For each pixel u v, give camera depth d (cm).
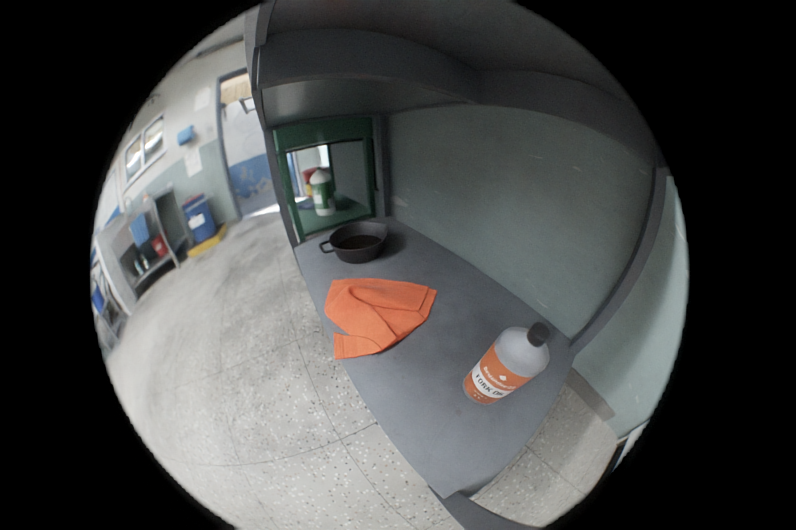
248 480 16.8
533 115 25.4
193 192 121.1
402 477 27.6
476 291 55.5
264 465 24.3
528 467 20.5
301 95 25.2
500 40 8.2
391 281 60.1
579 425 22.9
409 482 26.1
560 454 18.3
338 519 13.9
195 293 82.6
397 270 65.2
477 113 38.6
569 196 28.7
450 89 26.9
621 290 17.9
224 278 94.4
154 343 43.1
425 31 11.6
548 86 14.2
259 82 11.7
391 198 99.7
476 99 31.2
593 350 29.3
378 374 37.3
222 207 158.1
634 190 10.0
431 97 36.7
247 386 45.6
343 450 34.1
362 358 40.5
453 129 49.0
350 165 127.0
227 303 77.0
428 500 20.5
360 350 41.6
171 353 44.4
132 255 63.3
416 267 66.1
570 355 32.3
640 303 13.6
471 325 45.9
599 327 24.5
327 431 38.4
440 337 44.0
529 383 30.5
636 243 13.0
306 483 23.3
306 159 192.3
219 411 34.1
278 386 48.0
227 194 154.8
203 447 18.1
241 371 49.7
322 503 18.3
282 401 44.0
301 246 81.8
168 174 81.1
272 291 84.4
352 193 144.0
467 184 56.1
